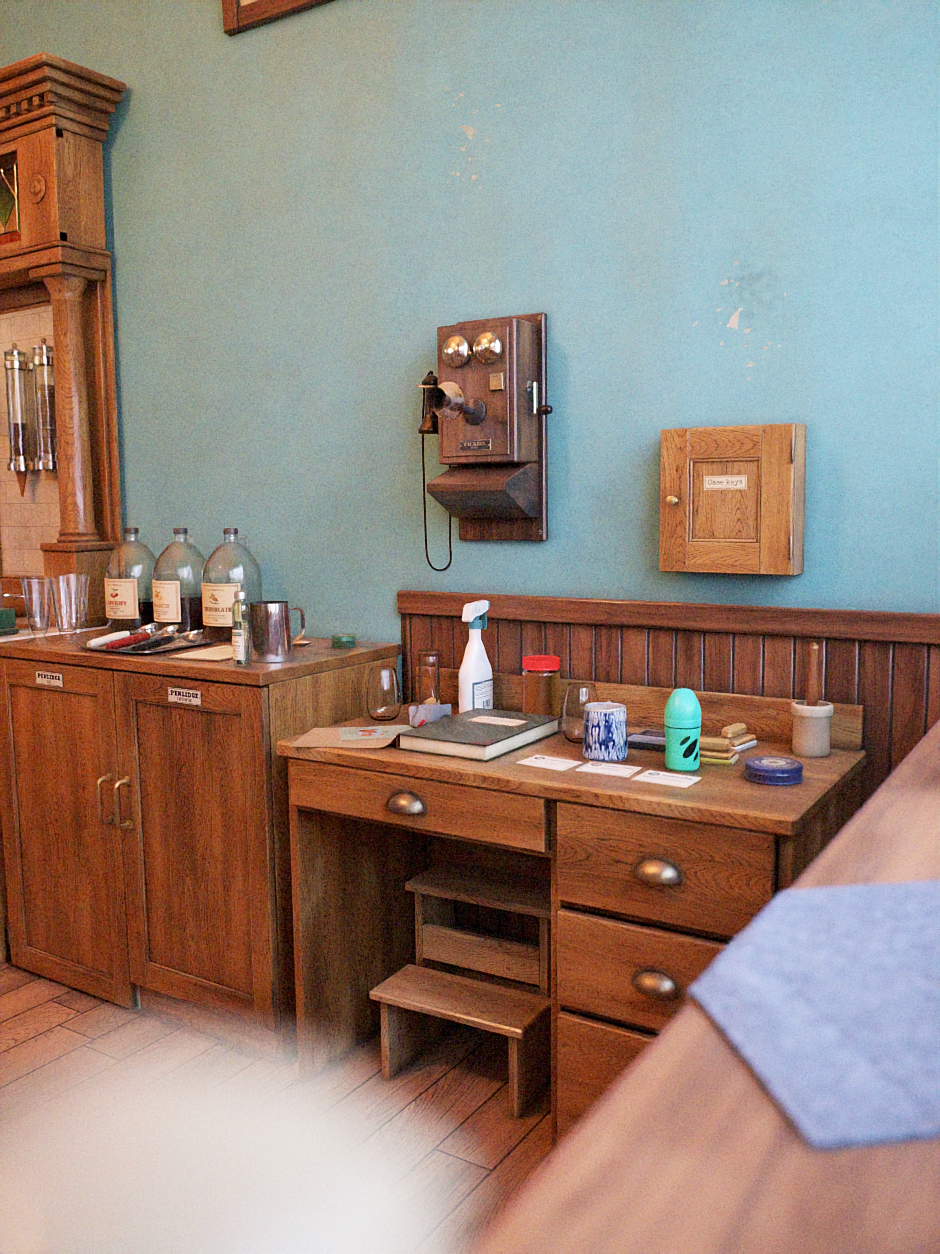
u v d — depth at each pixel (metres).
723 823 1.733
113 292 3.192
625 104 2.265
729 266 2.181
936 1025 0.663
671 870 1.785
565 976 1.931
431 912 2.482
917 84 1.955
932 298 1.980
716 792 1.824
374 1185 0.075
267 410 2.904
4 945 2.967
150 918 2.604
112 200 3.155
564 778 1.930
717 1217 0.494
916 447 2.023
